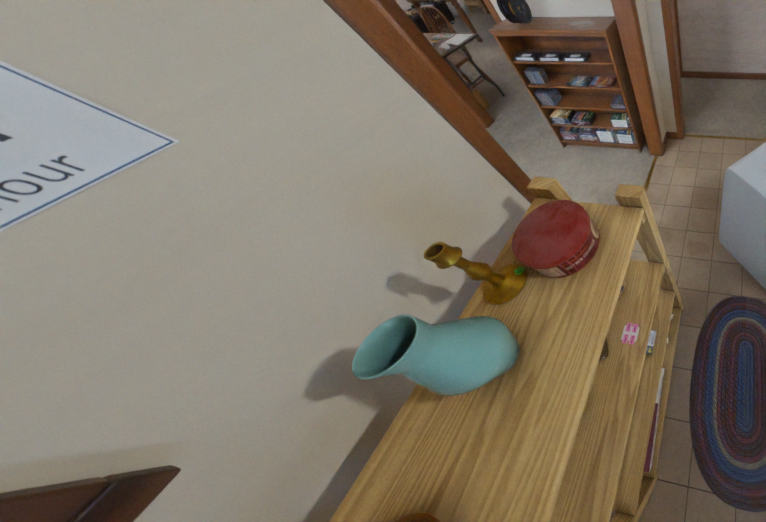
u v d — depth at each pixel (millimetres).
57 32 242
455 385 335
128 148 274
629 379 722
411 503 344
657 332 1128
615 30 1811
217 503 345
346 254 444
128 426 287
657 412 1219
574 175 2446
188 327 315
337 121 420
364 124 451
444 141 581
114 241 273
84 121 254
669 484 1199
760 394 1374
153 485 287
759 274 1638
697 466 1230
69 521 250
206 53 311
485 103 3205
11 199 230
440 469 362
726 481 1192
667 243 1957
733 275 1780
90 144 257
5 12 224
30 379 244
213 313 330
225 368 342
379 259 488
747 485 1180
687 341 1551
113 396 278
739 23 2829
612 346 774
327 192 416
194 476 327
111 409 278
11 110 228
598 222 600
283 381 389
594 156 2594
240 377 353
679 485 1196
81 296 260
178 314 309
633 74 1869
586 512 577
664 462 1244
